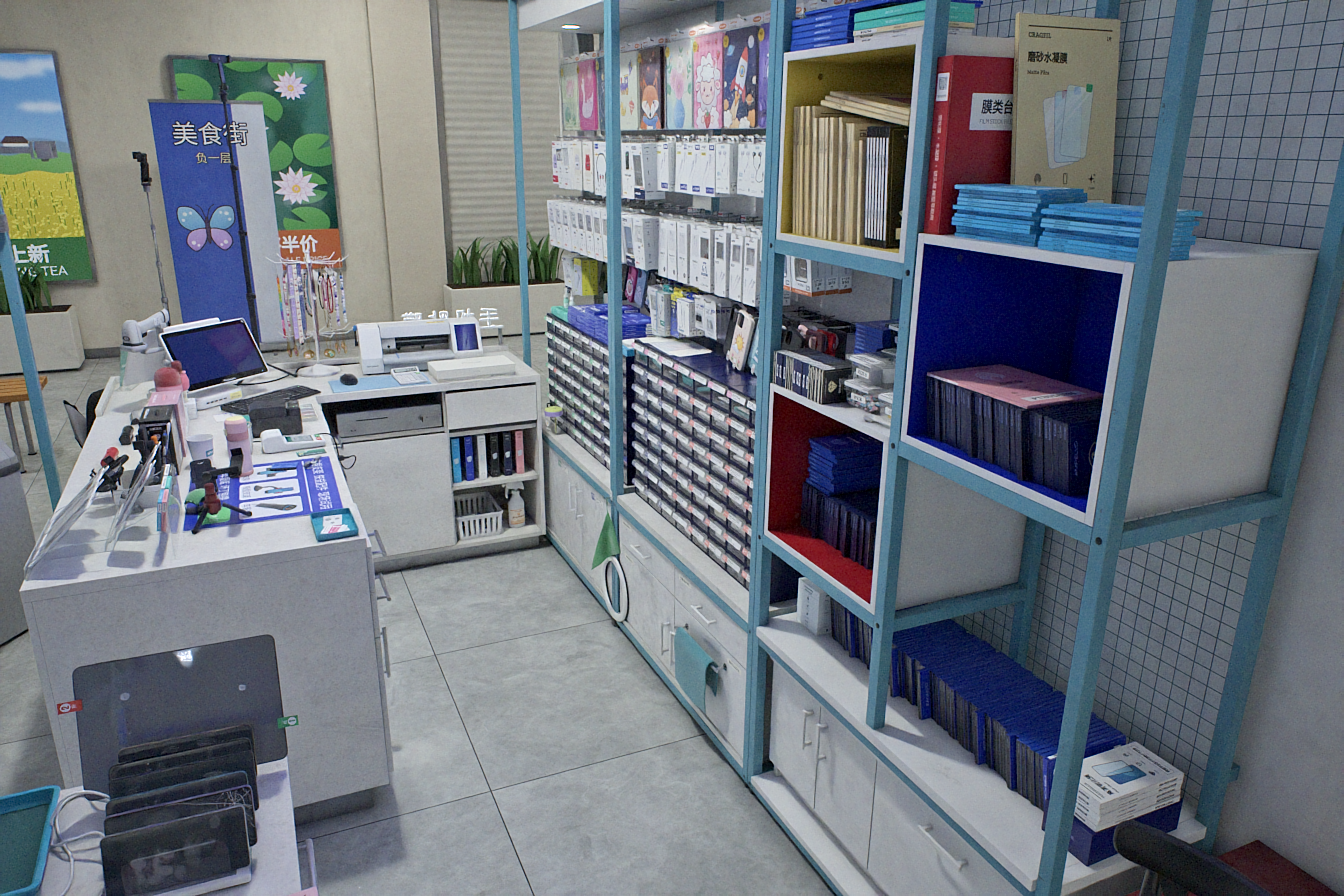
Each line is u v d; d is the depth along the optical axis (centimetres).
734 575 274.5
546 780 270.0
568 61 388.0
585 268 400.4
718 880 234.0
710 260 280.9
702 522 292.9
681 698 303.0
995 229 155.0
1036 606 216.8
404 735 289.9
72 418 507.6
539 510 416.7
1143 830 125.7
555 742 287.0
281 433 312.7
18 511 340.9
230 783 118.8
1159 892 126.7
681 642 285.8
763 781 259.3
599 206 370.8
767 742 268.5
